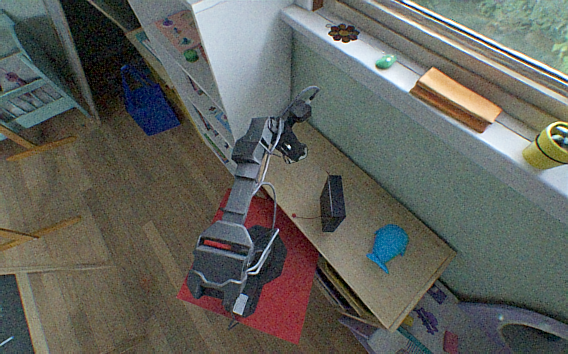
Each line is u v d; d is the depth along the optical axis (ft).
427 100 1.511
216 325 4.429
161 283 4.786
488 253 2.118
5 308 3.040
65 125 6.822
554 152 1.148
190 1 1.611
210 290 1.301
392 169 2.473
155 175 5.994
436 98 1.502
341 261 2.333
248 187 1.458
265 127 1.604
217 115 3.873
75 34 7.324
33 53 5.976
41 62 6.200
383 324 2.093
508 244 1.898
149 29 3.438
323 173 2.813
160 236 5.246
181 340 4.323
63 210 5.565
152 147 6.415
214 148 5.758
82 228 5.352
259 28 2.075
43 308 4.593
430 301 2.814
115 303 4.622
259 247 2.243
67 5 6.777
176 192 5.759
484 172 1.701
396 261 2.328
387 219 2.534
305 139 3.058
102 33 7.740
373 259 2.136
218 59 2.022
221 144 4.836
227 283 1.231
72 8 6.885
